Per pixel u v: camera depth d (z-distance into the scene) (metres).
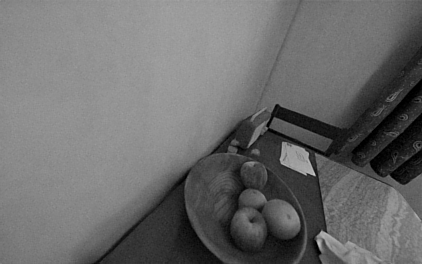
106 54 0.151
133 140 0.233
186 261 0.287
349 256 0.316
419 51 0.625
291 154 0.706
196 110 0.367
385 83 0.802
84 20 0.126
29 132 0.127
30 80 0.115
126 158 0.237
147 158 0.283
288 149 0.741
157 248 0.294
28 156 0.134
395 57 0.752
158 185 0.368
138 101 0.209
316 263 0.332
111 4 0.137
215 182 0.429
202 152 0.547
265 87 1.137
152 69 0.206
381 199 0.566
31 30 0.105
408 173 0.748
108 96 0.171
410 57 0.728
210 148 0.613
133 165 0.258
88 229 0.233
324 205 0.480
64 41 0.122
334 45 0.854
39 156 0.141
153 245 0.297
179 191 0.413
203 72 0.319
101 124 0.178
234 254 0.278
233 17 0.326
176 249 0.299
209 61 0.320
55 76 0.126
